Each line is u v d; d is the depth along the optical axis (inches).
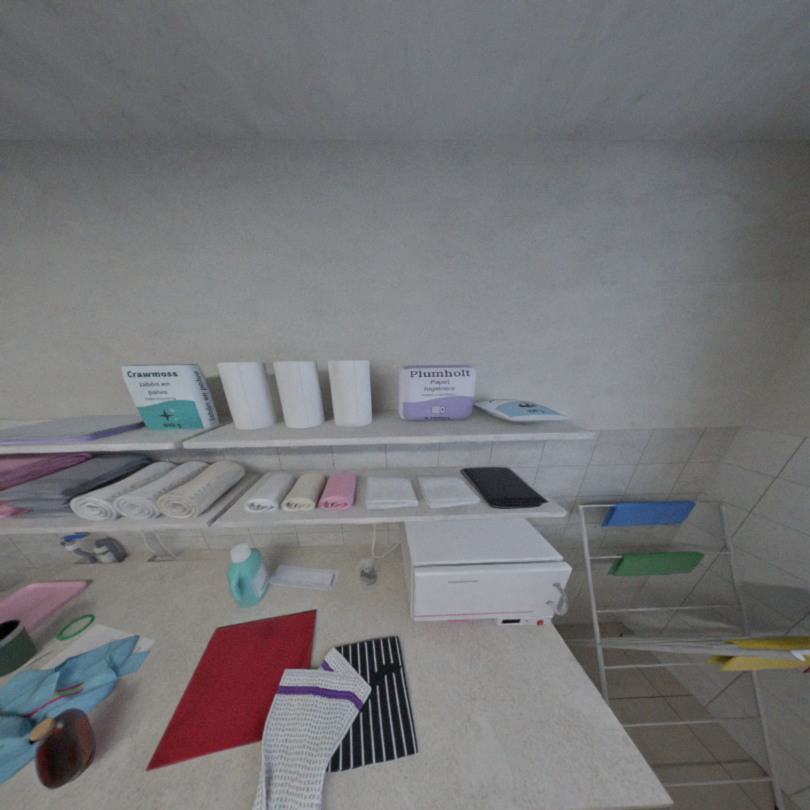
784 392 28.33
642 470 34.12
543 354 27.30
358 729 18.51
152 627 26.43
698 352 27.71
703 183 21.68
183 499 21.63
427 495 24.42
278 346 26.15
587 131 19.59
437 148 20.27
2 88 15.86
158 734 18.67
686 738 33.80
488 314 25.48
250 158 20.19
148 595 30.19
